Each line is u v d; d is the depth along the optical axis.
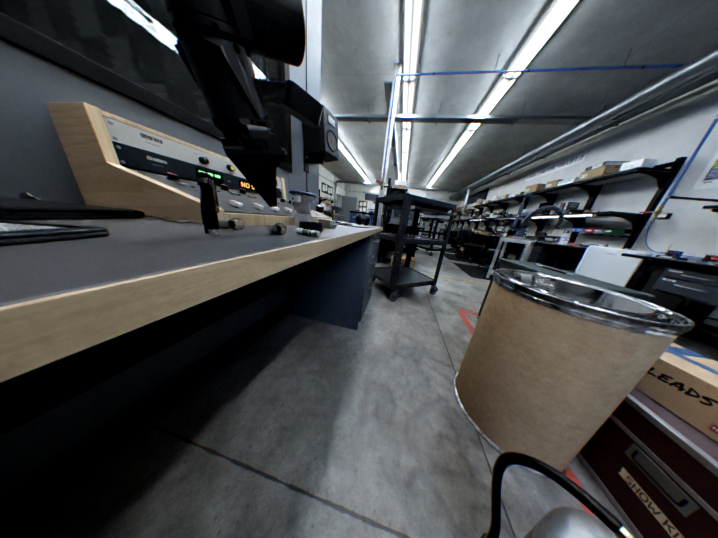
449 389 0.814
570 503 0.503
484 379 0.633
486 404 0.625
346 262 1.030
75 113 0.305
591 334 0.416
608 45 1.666
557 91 2.243
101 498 0.420
